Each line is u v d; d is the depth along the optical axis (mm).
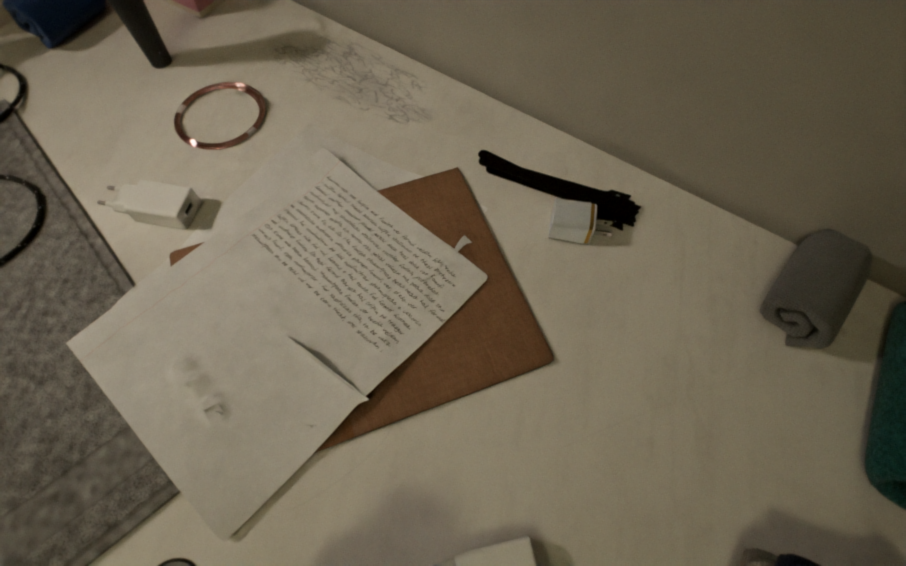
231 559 350
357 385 399
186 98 558
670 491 371
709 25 389
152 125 545
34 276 451
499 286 448
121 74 583
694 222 486
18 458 377
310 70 587
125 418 390
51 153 526
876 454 362
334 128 543
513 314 435
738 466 380
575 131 544
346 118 551
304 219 481
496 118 551
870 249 445
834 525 361
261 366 409
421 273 452
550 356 417
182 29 622
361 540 355
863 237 440
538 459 382
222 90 571
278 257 460
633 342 427
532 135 539
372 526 360
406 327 427
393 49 619
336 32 620
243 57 598
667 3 395
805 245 426
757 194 471
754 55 385
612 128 513
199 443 378
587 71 481
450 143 534
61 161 520
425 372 410
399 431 391
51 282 448
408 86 575
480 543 355
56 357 415
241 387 401
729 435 390
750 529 359
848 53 349
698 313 440
